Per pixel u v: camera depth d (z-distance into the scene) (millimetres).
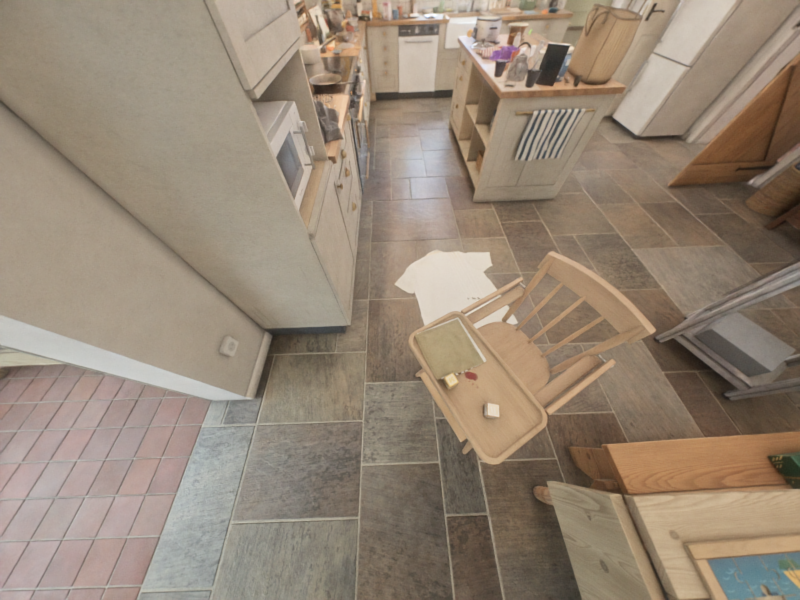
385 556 1054
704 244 2044
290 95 1005
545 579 1005
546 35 3470
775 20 2239
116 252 769
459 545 1067
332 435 1319
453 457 1249
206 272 1072
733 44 2368
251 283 1150
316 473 1226
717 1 2251
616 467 855
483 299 881
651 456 867
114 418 1396
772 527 538
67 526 1137
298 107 1041
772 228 2108
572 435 1291
